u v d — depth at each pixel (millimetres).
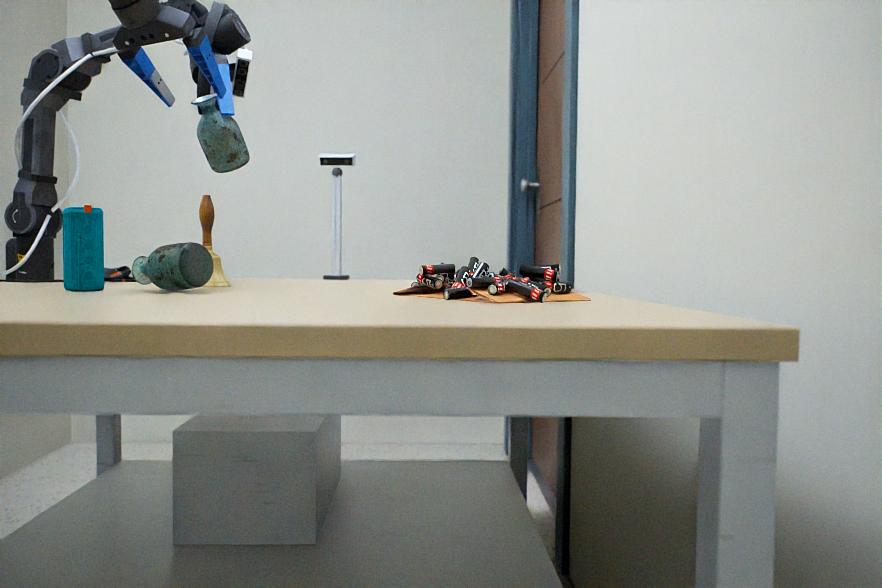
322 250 2935
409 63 2915
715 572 560
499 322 557
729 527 555
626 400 548
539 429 2576
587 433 1553
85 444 2893
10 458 2486
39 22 2648
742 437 552
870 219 590
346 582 1152
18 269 1351
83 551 1262
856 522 605
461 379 543
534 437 2683
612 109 1378
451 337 532
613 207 1364
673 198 1045
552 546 1902
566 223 1706
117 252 2905
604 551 1404
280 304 757
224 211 2913
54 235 1398
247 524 1298
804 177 691
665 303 1074
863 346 597
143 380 536
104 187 2892
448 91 2926
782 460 727
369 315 615
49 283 1314
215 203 2911
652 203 1138
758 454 553
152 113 2886
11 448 2491
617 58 1346
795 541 701
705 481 581
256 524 1298
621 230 1309
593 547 1491
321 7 2892
